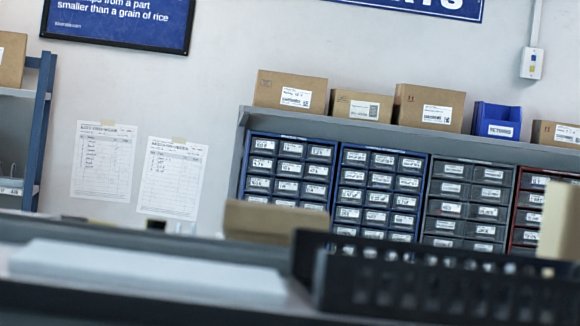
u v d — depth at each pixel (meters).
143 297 1.380
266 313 1.392
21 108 5.051
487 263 5.174
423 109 4.969
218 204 5.134
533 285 1.431
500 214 5.124
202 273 1.509
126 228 1.805
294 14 5.132
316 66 5.148
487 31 5.204
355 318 1.416
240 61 5.120
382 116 4.961
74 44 5.060
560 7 5.227
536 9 5.202
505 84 5.218
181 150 5.111
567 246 1.939
